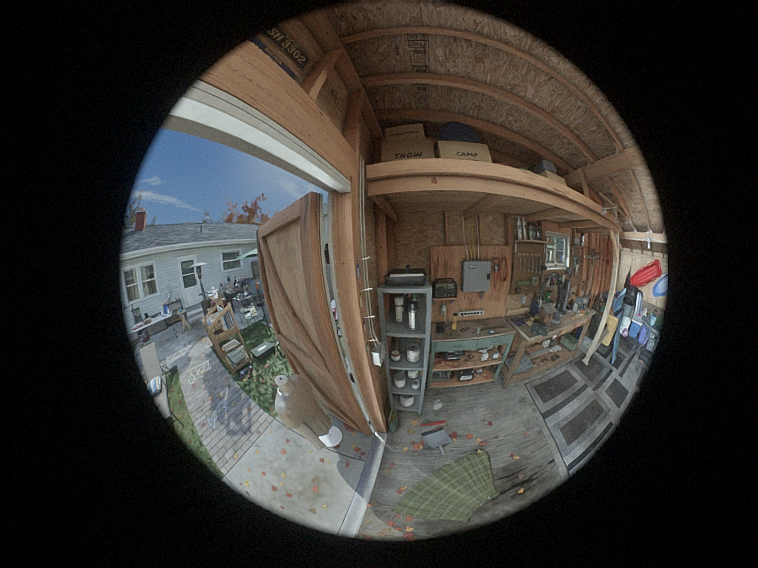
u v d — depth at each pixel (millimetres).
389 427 832
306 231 513
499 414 762
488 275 1313
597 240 852
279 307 880
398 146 771
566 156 420
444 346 1259
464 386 1350
